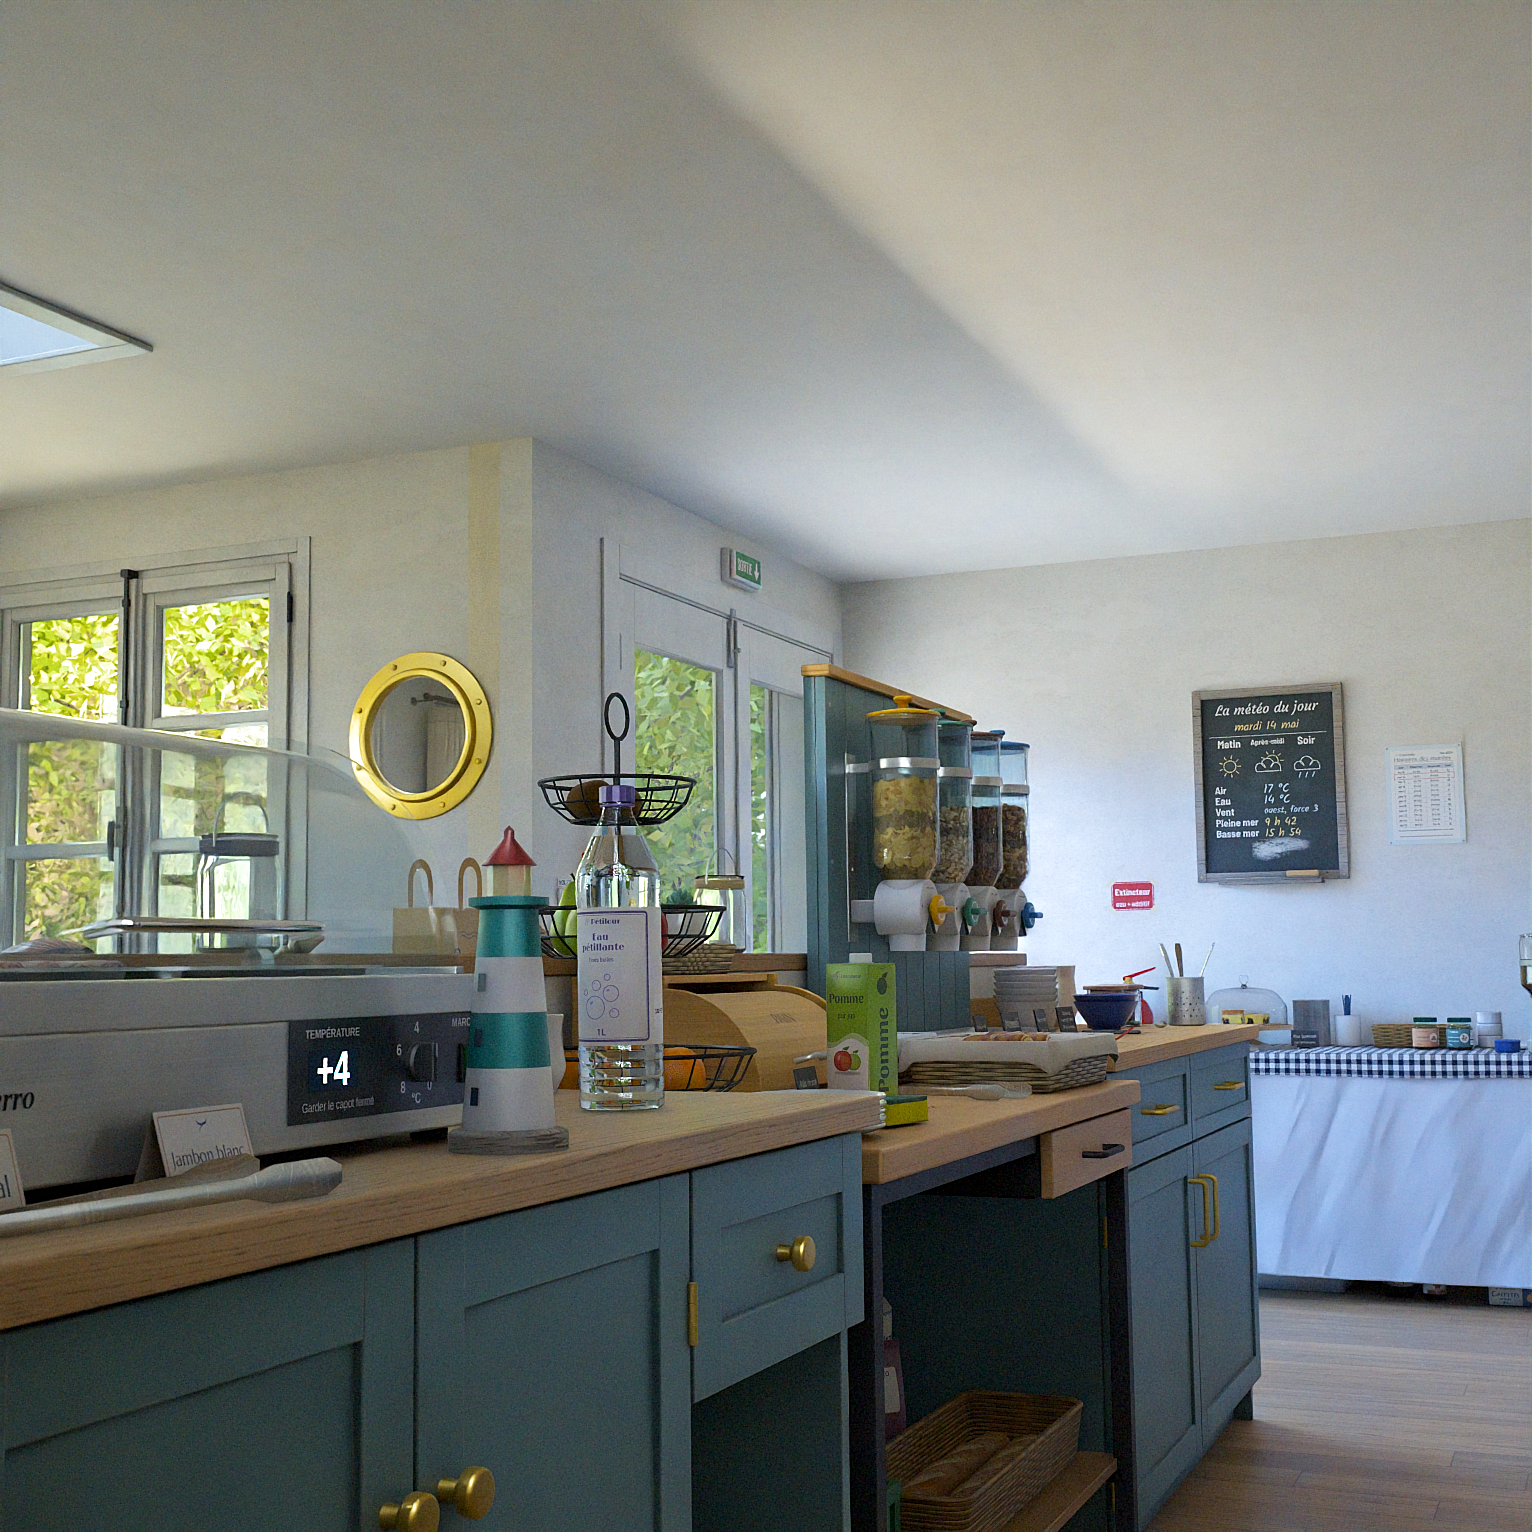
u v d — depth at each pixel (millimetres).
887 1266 3294
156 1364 1005
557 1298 1397
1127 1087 3006
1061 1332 3165
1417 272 4029
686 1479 1556
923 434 5224
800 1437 1936
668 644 5899
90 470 5495
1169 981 4420
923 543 6588
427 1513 1170
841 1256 1893
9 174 3448
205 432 5121
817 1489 1924
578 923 1792
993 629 7016
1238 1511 3621
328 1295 1141
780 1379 1949
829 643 7103
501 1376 1323
